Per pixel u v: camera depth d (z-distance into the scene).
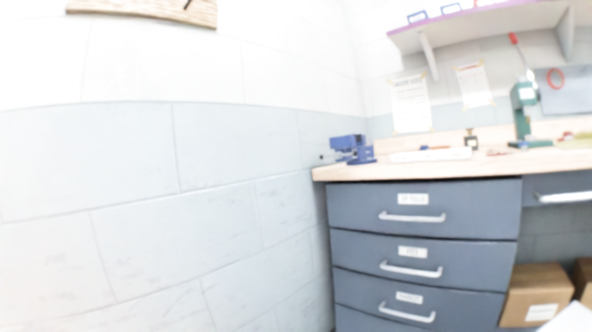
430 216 0.518
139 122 0.421
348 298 0.734
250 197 0.636
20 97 0.205
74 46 0.290
